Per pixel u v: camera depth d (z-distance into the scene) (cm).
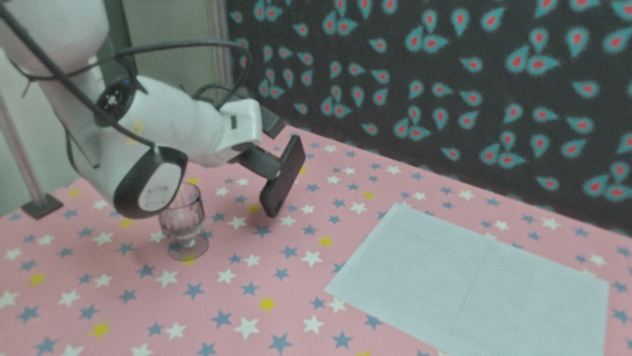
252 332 63.8
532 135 84.8
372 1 89.5
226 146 57.9
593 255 79.6
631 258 79.1
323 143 112.5
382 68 95.8
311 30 101.2
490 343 63.2
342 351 61.5
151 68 218.0
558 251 80.3
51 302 67.1
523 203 92.7
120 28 224.0
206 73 199.6
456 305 69.0
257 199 91.4
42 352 59.8
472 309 68.4
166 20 195.7
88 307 66.6
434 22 84.6
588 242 82.6
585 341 63.7
